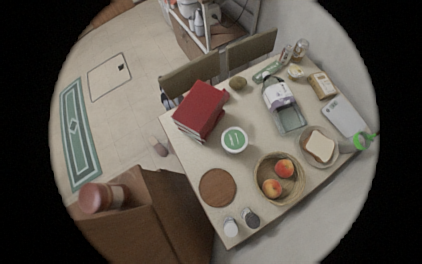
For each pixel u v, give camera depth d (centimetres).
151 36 203.8
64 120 165.9
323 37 70.3
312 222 45.1
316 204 54.6
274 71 77.8
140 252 26.7
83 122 162.2
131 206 42.9
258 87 77.7
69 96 178.5
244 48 81.4
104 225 22.6
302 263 30.1
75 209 42.8
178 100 117.2
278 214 57.7
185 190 89.3
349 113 68.0
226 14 134.4
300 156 64.8
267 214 58.0
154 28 210.1
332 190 55.7
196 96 57.1
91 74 188.6
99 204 30.8
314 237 37.2
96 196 31.4
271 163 64.3
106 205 33.2
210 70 84.2
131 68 184.9
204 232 75.8
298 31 82.6
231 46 76.6
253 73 80.9
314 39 76.1
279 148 66.6
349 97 74.8
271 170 63.2
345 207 39.2
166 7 164.5
